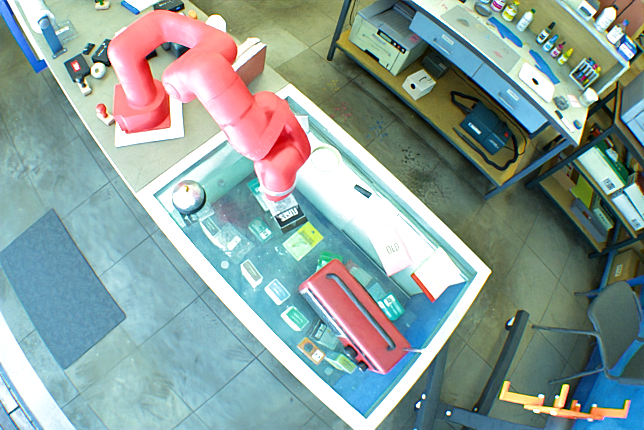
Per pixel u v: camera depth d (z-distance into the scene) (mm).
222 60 534
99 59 950
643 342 1162
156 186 820
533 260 1825
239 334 1490
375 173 913
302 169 1190
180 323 1477
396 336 597
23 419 1098
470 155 1882
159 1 1134
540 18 1530
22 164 1715
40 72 2029
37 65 1829
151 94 805
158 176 834
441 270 800
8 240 1506
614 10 1093
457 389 1442
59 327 1360
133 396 1282
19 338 1292
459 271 802
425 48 2136
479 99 2106
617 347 1127
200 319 1499
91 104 905
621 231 1818
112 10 1095
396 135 2116
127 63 673
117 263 1562
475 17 1559
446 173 2035
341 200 1114
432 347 713
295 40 2397
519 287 1734
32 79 1996
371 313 615
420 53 2130
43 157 1756
